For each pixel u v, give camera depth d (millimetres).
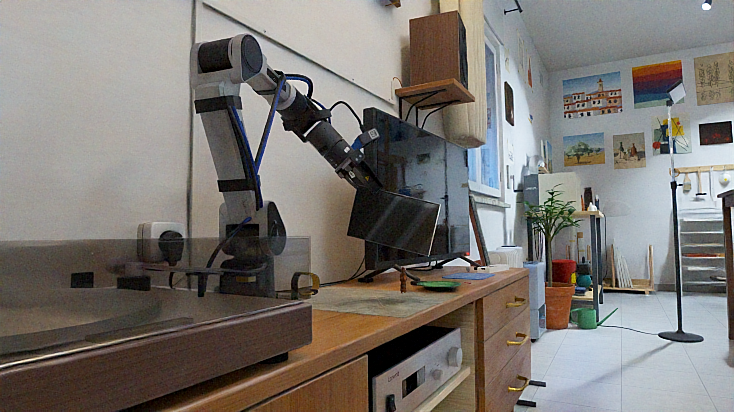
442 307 863
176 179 835
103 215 712
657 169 4935
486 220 2731
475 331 1111
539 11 4015
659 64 4950
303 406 485
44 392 268
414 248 890
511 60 3623
